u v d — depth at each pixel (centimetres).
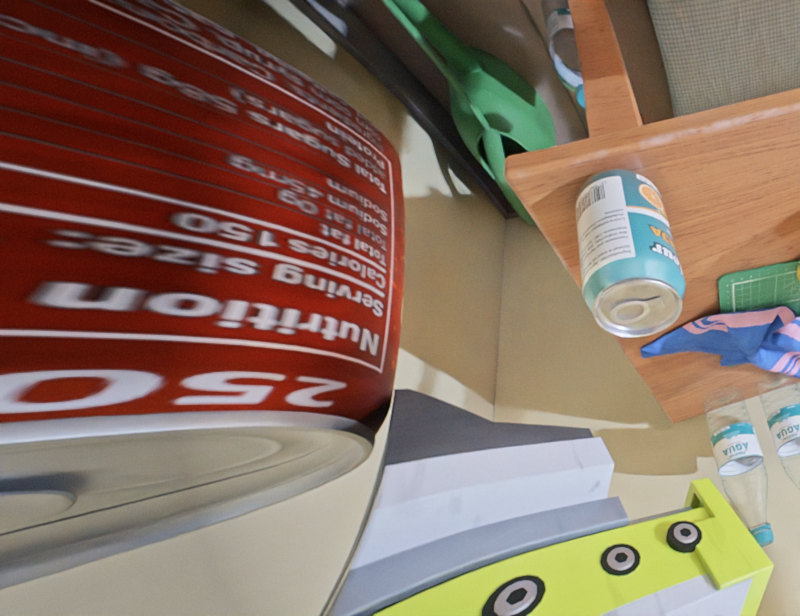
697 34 90.9
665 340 49.7
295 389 10.7
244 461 11.7
